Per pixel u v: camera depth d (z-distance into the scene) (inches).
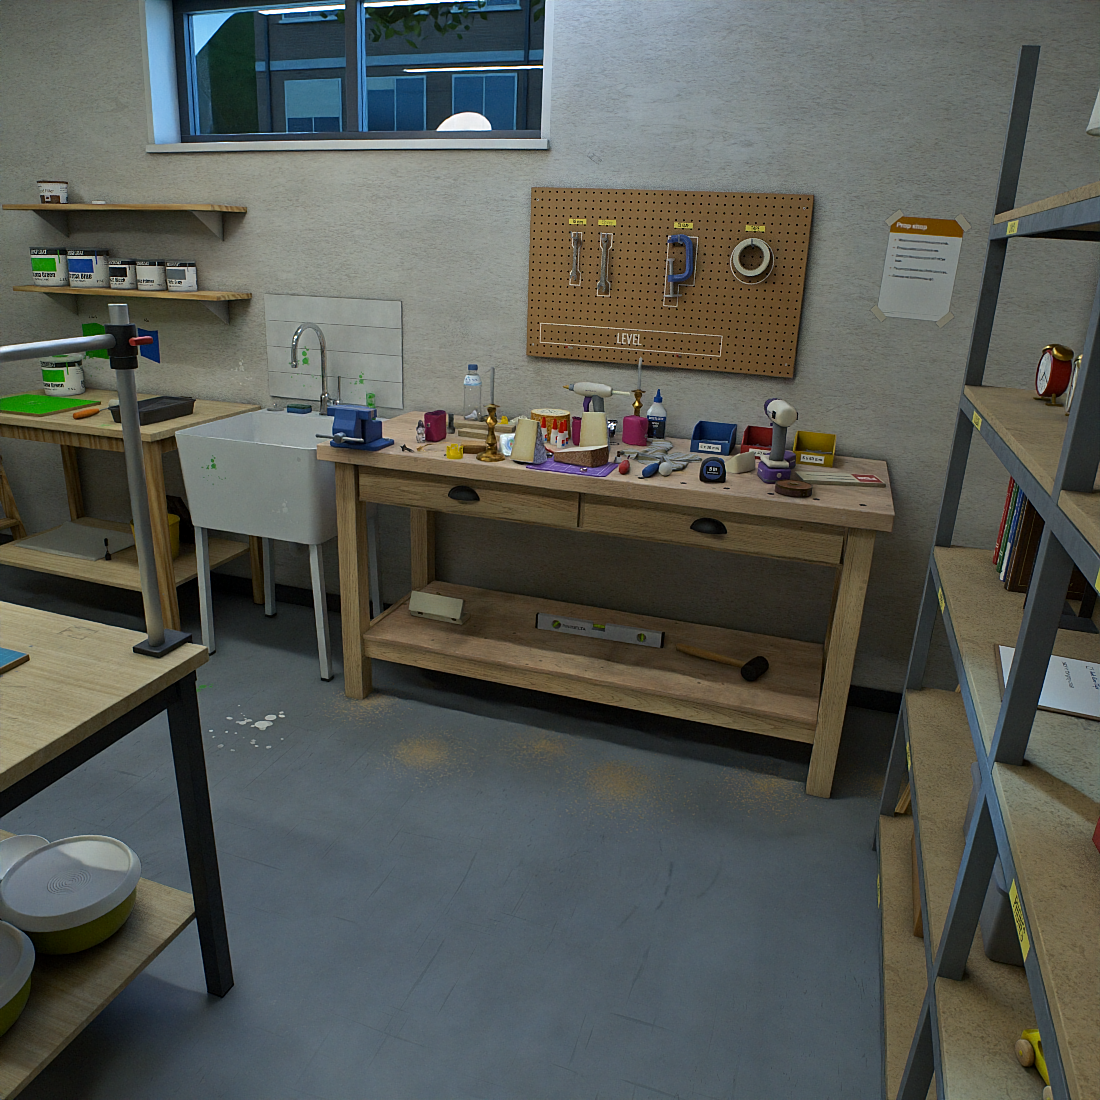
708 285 109.58
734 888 85.07
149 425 119.67
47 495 158.74
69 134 133.60
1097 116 56.85
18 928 59.02
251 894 81.38
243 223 128.66
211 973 69.11
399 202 120.01
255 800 95.29
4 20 131.07
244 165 125.70
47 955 62.04
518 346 121.00
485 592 130.27
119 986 59.99
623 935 78.60
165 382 142.16
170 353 140.07
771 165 103.75
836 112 99.74
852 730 114.85
